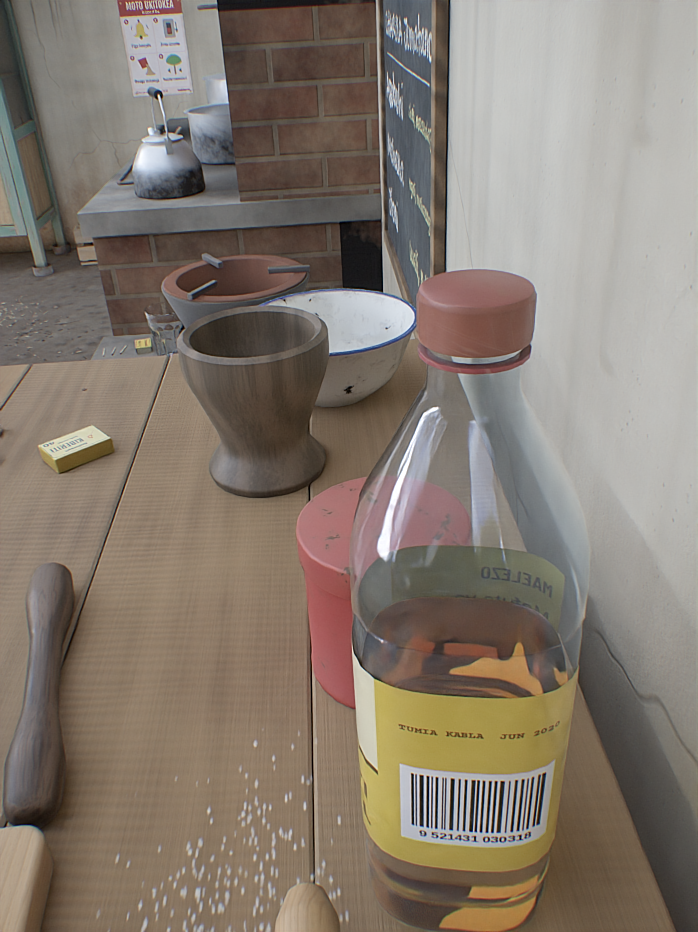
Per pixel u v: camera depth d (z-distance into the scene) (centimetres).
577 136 49.5
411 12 115.7
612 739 50.5
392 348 71.2
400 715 26.9
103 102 402.2
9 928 32.9
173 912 35.4
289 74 188.5
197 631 50.8
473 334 21.8
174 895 36.1
